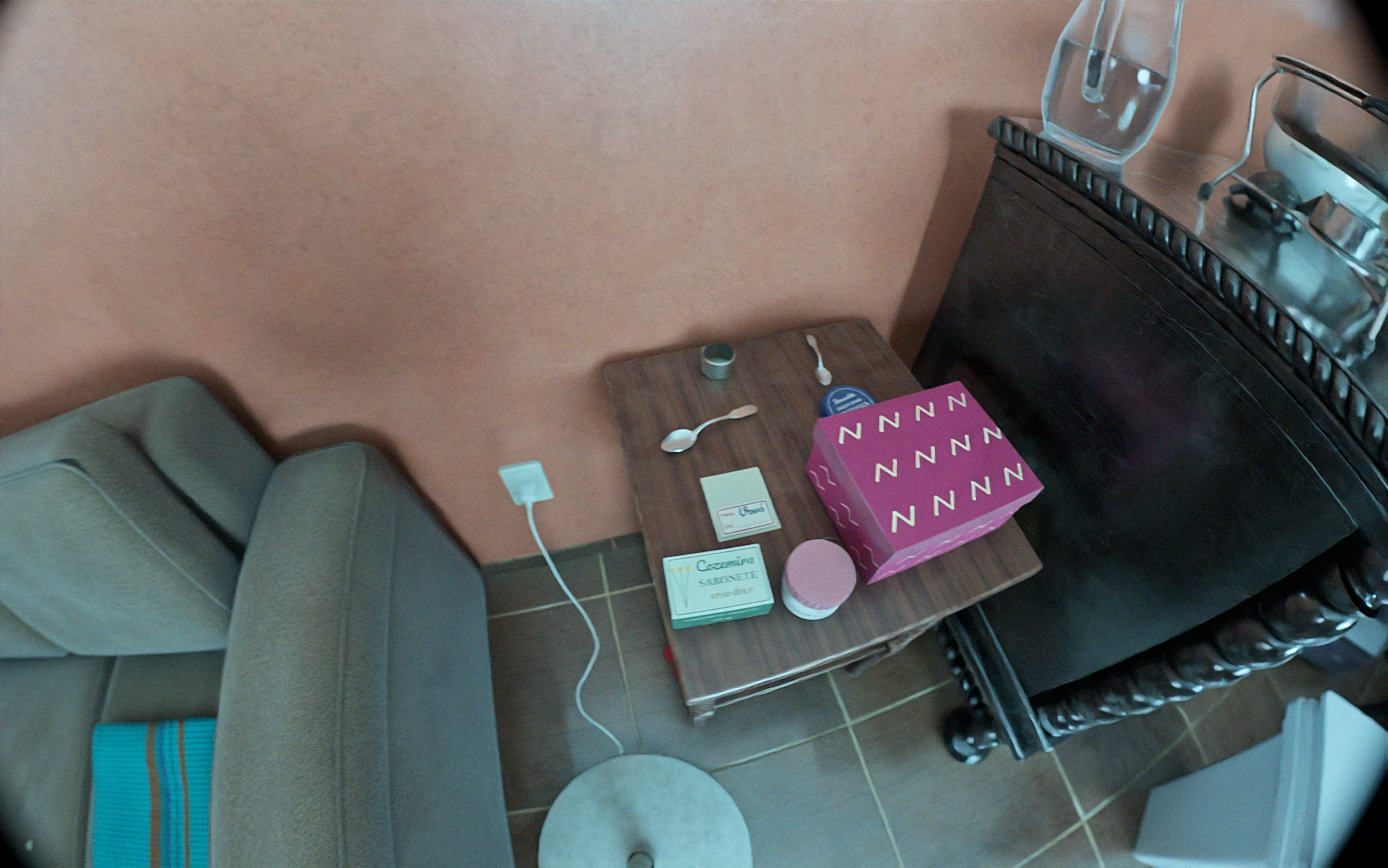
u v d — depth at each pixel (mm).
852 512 453
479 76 382
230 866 257
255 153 357
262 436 612
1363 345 189
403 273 509
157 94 275
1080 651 470
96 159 282
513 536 991
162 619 402
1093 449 439
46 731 396
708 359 666
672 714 895
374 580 514
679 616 407
